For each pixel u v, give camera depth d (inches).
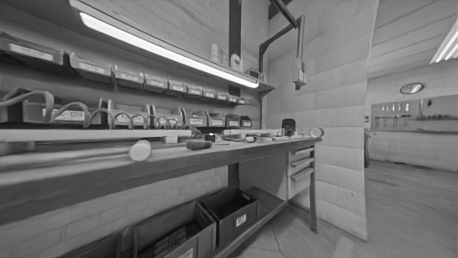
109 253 28.11
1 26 24.85
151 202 37.35
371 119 162.94
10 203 8.28
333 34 51.25
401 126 148.74
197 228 37.32
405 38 97.34
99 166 10.18
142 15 35.77
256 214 40.48
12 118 18.46
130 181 12.55
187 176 44.00
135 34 25.24
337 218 50.56
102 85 28.59
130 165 11.17
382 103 157.37
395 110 151.31
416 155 144.23
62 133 14.06
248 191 59.21
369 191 80.67
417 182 100.13
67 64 23.35
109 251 28.08
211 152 16.38
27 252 26.57
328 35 52.38
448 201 77.68
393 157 153.39
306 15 58.71
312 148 44.43
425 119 138.95
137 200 35.38
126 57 33.52
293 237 44.70
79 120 20.56
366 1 45.78
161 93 35.57
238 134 30.63
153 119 28.50
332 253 40.61
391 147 154.09
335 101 50.07
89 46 29.89
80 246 29.92
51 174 8.98
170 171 14.80
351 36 47.57
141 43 26.16
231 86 55.90
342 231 48.86
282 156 37.79
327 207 52.66
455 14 83.63
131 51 32.36
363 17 45.90
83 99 27.05
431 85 139.52
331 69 51.25
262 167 43.57
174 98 37.76
